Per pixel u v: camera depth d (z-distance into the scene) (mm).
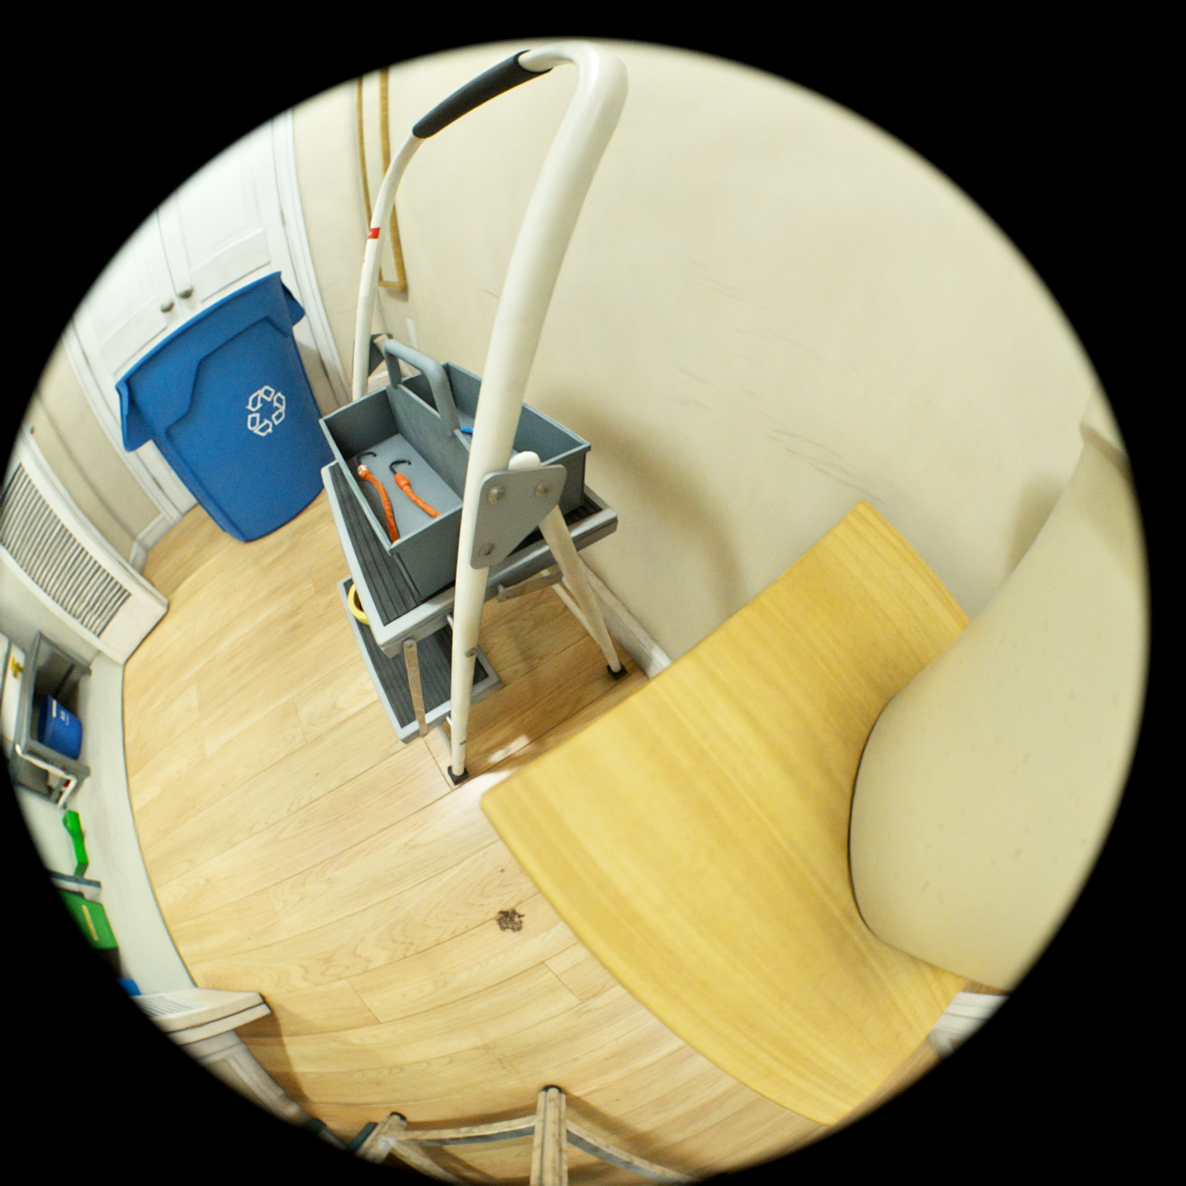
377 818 605
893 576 172
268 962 374
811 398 222
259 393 641
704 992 79
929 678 94
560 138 53
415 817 615
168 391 394
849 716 131
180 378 398
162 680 688
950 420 129
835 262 124
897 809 79
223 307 369
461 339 674
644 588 628
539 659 788
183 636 771
